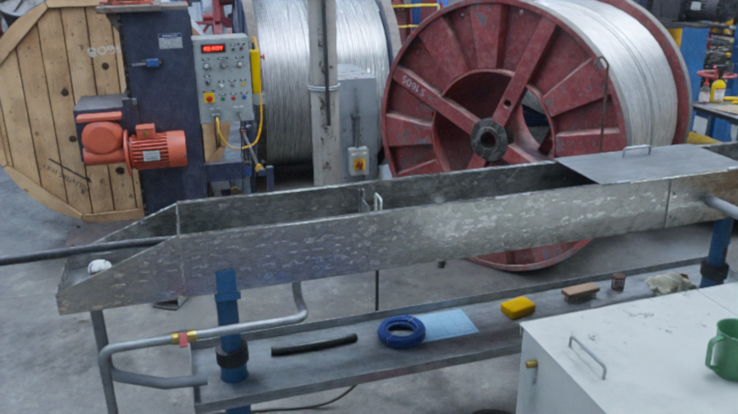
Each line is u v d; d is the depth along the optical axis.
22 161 4.310
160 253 1.877
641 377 1.685
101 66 4.254
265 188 5.368
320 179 3.854
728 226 2.628
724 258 2.684
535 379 1.895
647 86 3.660
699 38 5.429
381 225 2.052
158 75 3.808
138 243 1.973
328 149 3.781
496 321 2.544
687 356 1.768
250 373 2.247
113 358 3.144
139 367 3.074
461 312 2.607
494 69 3.609
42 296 3.724
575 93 3.340
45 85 4.192
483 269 3.986
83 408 2.793
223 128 4.602
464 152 4.235
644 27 4.028
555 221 2.241
